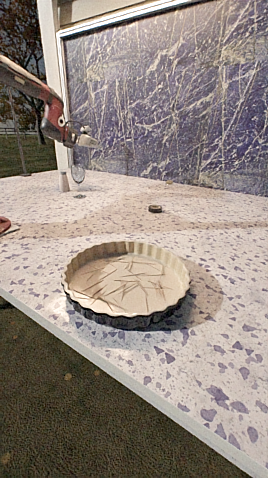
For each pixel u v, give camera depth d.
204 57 1.114
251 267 0.557
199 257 0.595
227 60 1.069
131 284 0.470
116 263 0.543
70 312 0.402
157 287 0.463
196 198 1.138
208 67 1.121
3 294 0.471
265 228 0.797
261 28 0.961
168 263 0.540
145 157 1.521
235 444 0.236
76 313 0.400
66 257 0.575
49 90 0.981
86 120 1.669
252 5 0.947
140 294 0.442
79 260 0.521
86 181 1.439
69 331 0.364
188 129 1.293
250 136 1.139
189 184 1.424
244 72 1.051
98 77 1.476
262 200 1.147
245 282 0.499
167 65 1.220
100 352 0.331
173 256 0.513
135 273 0.507
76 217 0.840
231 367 0.315
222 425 0.251
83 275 0.494
